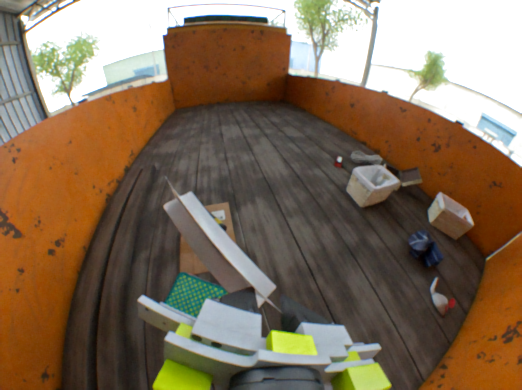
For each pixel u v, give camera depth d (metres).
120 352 0.187
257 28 1.776
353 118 1.328
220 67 2.003
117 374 0.134
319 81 1.647
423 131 0.718
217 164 0.907
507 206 0.249
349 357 0.068
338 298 0.379
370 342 0.264
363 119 1.215
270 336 0.068
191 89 2.090
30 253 0.151
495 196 0.319
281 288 0.412
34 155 0.201
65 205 0.336
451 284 0.322
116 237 0.432
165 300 0.346
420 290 0.346
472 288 0.270
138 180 0.694
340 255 0.493
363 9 2.016
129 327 0.260
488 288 0.197
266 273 0.448
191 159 0.949
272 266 0.467
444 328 0.215
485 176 0.371
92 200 0.500
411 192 0.775
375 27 2.341
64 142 0.337
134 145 0.963
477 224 0.422
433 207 0.596
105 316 0.231
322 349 0.068
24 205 0.160
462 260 0.383
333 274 0.441
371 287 0.392
